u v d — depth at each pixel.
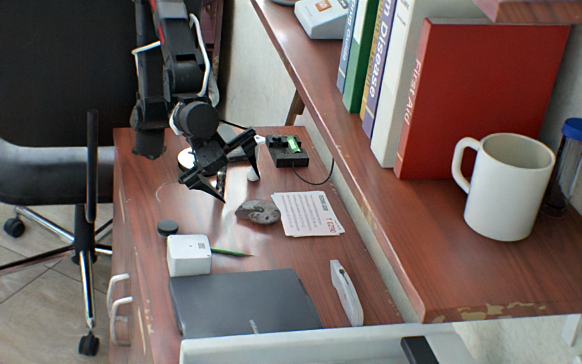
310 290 1.681
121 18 2.084
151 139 1.975
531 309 0.970
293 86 2.352
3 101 2.150
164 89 1.740
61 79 2.147
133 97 2.220
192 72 1.714
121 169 1.951
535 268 1.018
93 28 2.084
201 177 1.803
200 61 1.728
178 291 1.594
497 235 1.048
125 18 2.086
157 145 1.989
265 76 2.631
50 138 2.241
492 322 1.356
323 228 1.845
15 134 2.212
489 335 1.367
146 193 1.886
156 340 1.524
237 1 2.957
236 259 1.734
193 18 1.773
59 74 2.138
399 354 1.313
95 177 2.292
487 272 1.001
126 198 1.862
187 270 1.643
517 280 0.995
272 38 1.495
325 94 1.320
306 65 1.395
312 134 2.203
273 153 2.045
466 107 1.110
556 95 1.175
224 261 1.724
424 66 1.066
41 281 2.786
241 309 1.573
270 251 1.767
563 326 1.175
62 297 2.735
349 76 1.272
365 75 1.252
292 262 1.746
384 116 1.149
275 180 1.985
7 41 2.059
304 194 1.943
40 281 2.785
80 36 2.090
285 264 1.738
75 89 2.172
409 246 1.025
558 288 0.992
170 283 1.611
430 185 1.141
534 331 1.243
